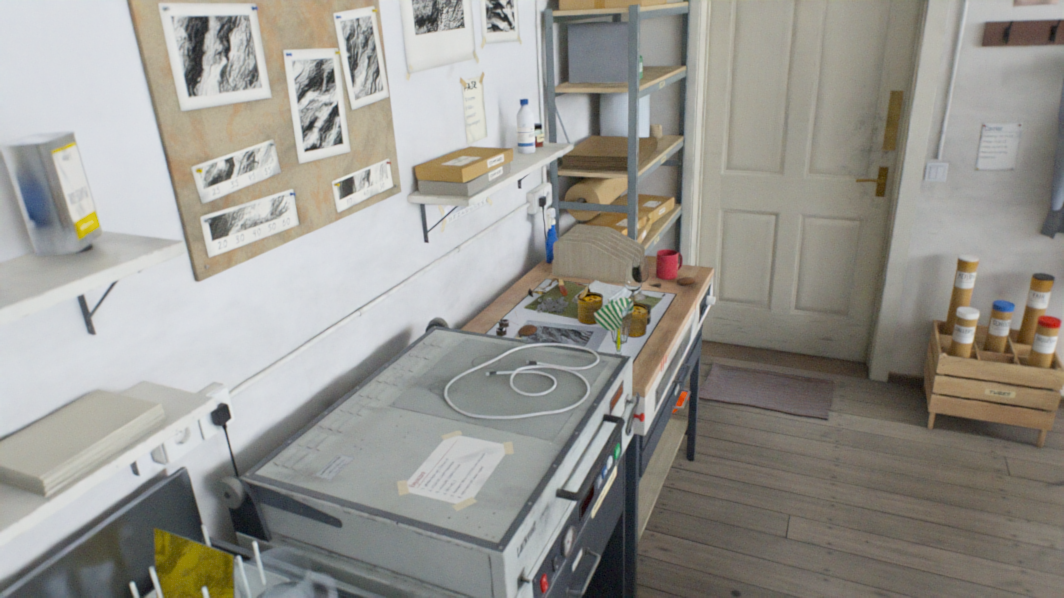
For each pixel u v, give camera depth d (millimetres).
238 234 1513
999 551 2552
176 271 1401
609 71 2926
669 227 3864
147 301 1350
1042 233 3117
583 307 2354
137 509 1321
